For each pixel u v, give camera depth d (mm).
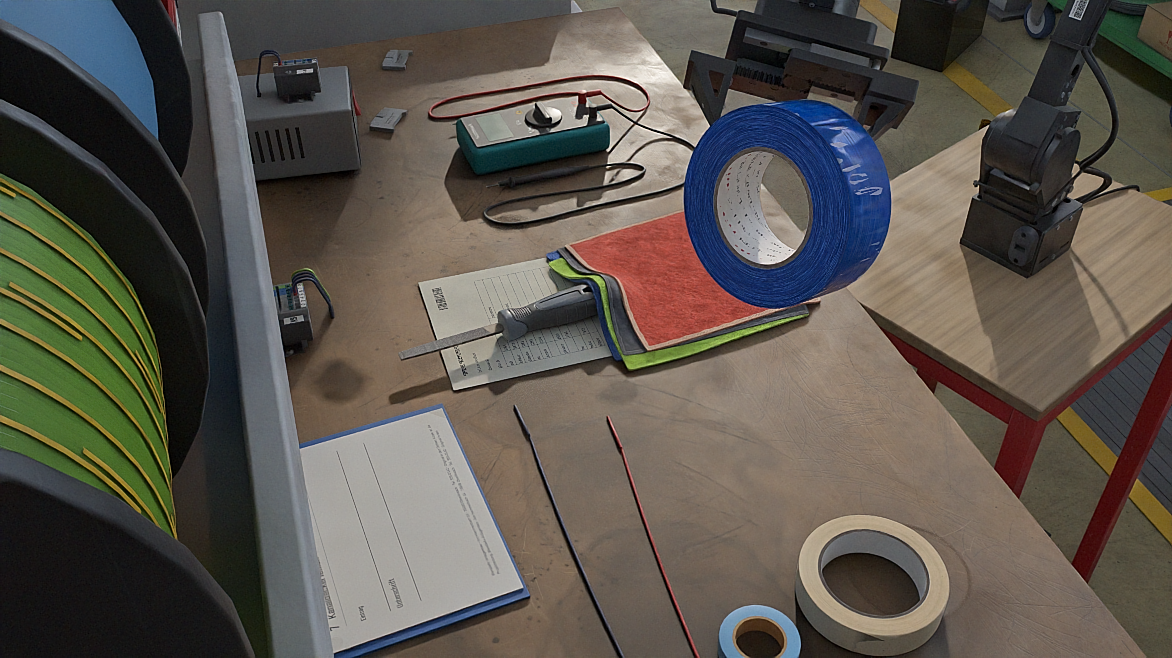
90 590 164
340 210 1225
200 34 496
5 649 165
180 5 1515
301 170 1262
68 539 156
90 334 209
